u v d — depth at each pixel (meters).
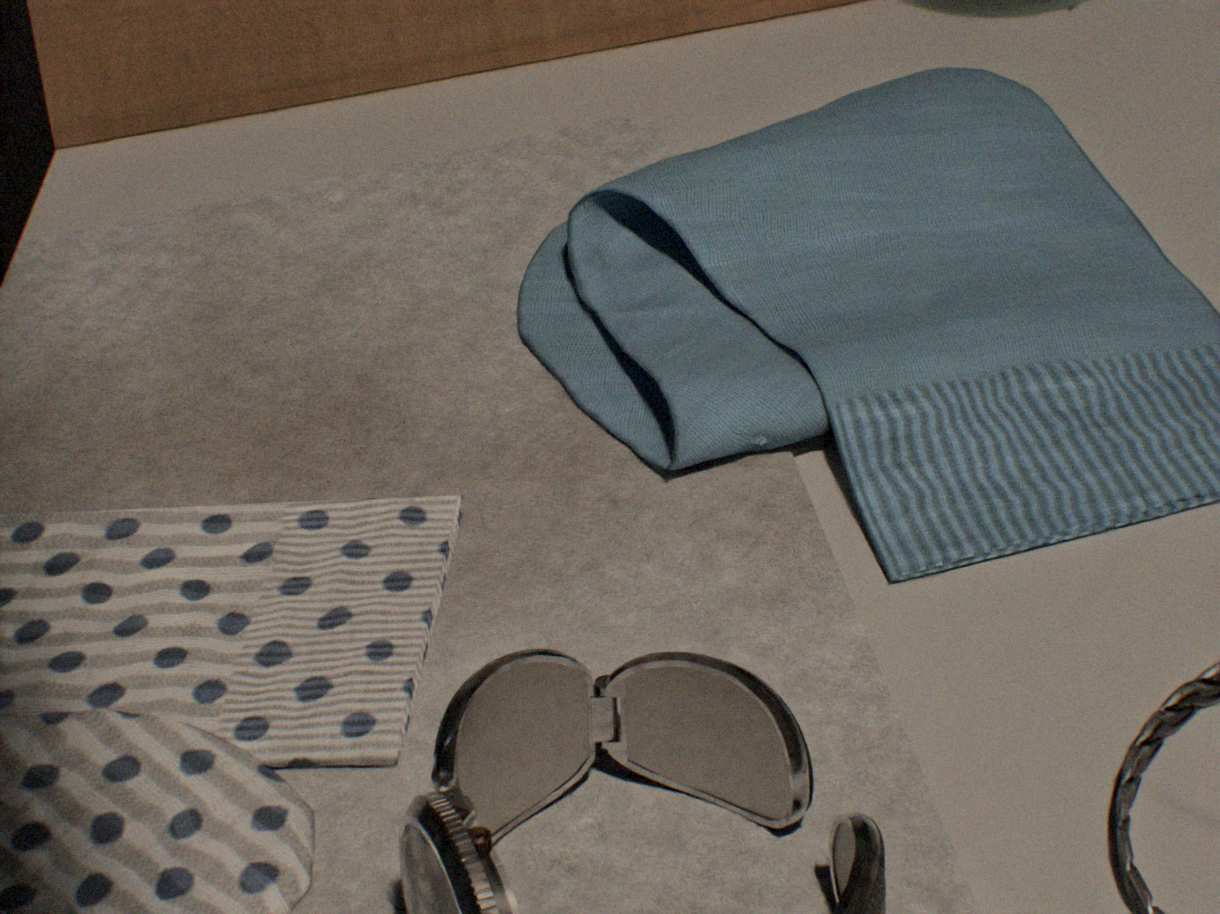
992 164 0.539
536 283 0.528
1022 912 0.401
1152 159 0.546
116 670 0.453
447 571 0.468
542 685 0.409
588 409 0.496
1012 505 0.466
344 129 0.594
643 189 0.517
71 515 0.487
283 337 0.529
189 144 0.597
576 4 0.613
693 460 0.476
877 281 0.512
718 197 0.519
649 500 0.477
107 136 0.601
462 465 0.491
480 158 0.570
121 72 0.615
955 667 0.442
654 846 0.414
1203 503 0.463
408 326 0.526
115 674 0.453
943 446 0.475
